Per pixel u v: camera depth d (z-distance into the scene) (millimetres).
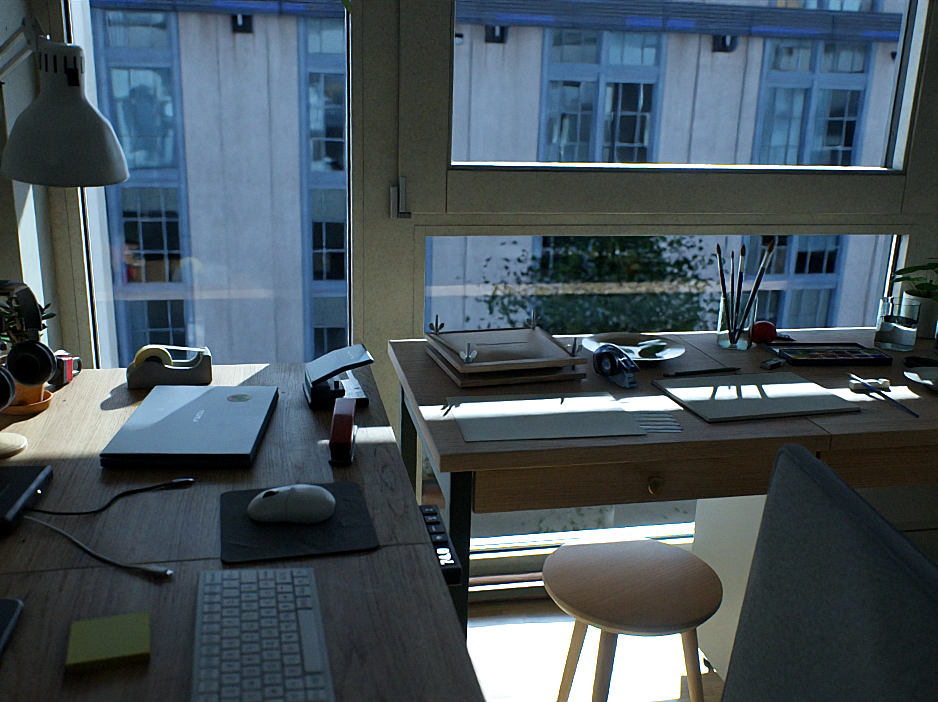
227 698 827
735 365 1869
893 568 838
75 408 1576
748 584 1138
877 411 1624
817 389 1707
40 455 1380
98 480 1302
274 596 995
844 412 1611
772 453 1496
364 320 2191
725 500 1983
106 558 1088
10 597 1008
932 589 785
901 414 1612
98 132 1224
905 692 789
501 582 2386
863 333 2150
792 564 1014
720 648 2027
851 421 1570
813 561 972
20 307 1484
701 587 1632
